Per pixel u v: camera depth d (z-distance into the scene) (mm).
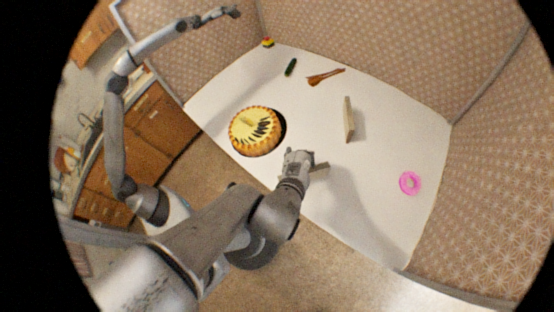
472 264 199
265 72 921
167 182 1395
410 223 528
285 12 813
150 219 420
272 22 937
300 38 946
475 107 501
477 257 198
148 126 986
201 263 108
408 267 442
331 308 905
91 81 521
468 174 407
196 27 417
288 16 829
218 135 737
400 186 575
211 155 1508
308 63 938
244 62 995
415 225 522
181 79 758
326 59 953
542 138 110
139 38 395
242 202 215
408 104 774
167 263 76
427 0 356
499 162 264
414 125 715
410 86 752
